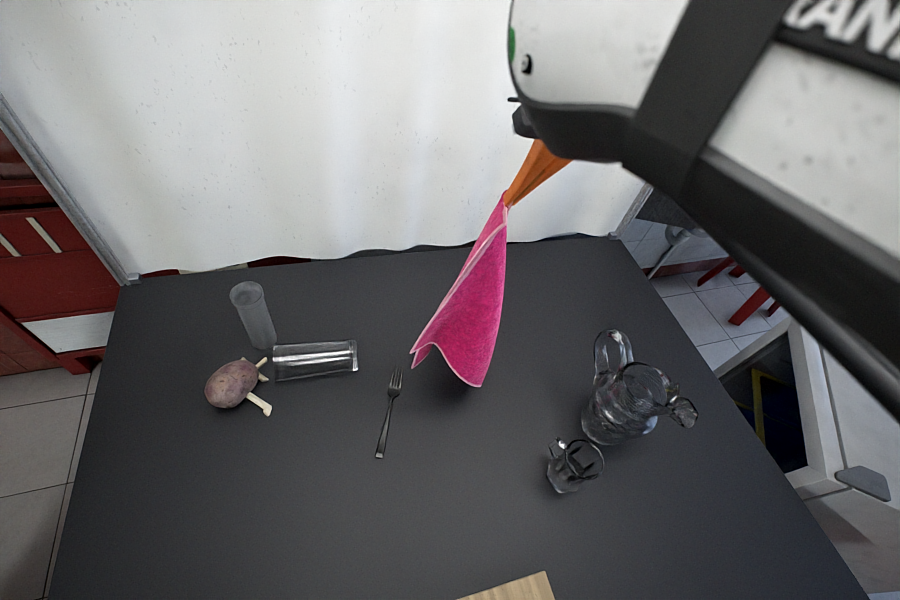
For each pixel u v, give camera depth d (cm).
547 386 84.7
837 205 6.7
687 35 8.1
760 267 13.7
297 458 69.1
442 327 62.1
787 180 7.4
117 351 75.5
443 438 74.9
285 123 69.5
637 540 69.1
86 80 57.0
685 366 93.2
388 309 90.5
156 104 61.5
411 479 69.8
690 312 221.6
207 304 84.5
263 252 92.7
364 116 73.1
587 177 99.8
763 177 7.7
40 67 54.7
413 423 75.8
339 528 63.8
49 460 134.9
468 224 101.3
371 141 77.5
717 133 8.5
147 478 63.9
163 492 63.0
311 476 67.7
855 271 6.5
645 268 222.8
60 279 115.3
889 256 6.2
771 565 69.7
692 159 8.7
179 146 67.5
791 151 7.2
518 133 31.2
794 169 7.2
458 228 100.9
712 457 80.4
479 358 65.1
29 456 134.7
